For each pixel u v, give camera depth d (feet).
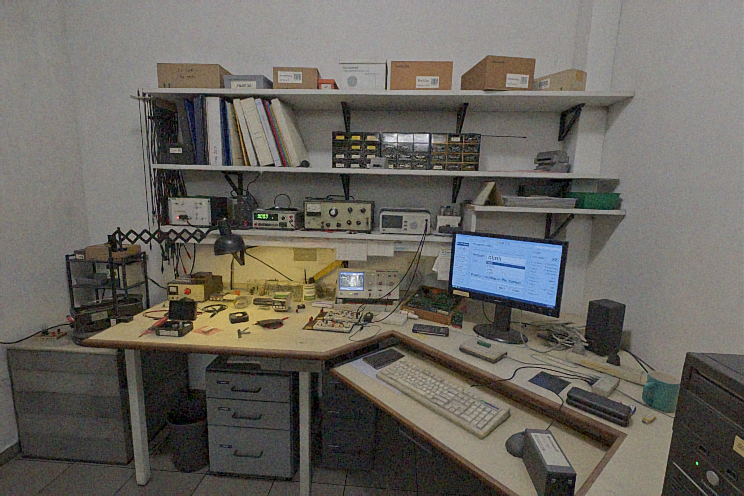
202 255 7.164
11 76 5.739
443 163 6.150
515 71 5.148
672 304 4.257
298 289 6.974
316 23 6.301
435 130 6.445
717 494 1.804
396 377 4.422
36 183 6.185
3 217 5.693
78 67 6.736
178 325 5.173
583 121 5.786
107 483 5.522
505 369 4.262
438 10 6.123
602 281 5.696
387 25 6.221
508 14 6.054
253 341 4.843
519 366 4.344
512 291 4.914
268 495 5.370
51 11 6.349
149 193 7.035
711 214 3.779
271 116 5.611
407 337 5.107
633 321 4.931
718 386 1.898
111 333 4.990
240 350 4.619
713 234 3.747
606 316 4.566
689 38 4.165
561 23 6.018
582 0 5.854
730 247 3.553
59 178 6.596
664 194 4.449
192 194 6.974
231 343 4.767
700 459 1.906
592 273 5.991
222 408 5.396
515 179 6.481
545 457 2.846
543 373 4.177
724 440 1.772
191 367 7.593
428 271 6.876
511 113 6.304
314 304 6.258
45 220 6.365
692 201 4.027
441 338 5.093
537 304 4.721
